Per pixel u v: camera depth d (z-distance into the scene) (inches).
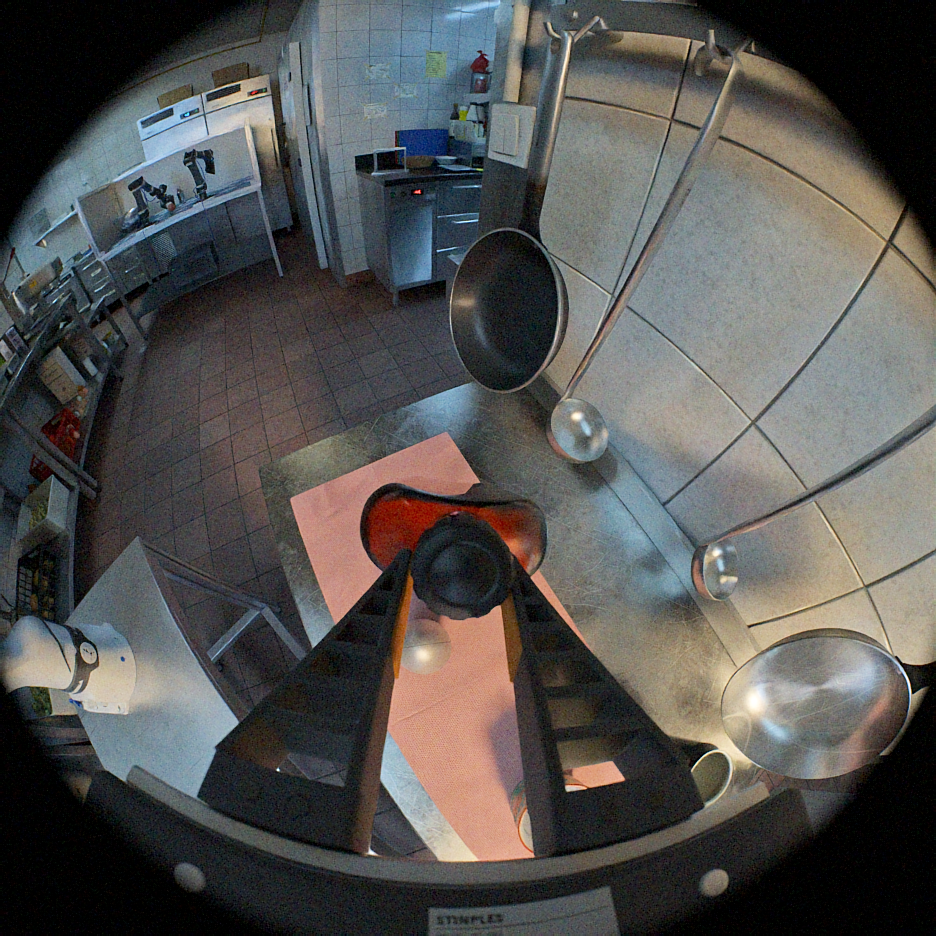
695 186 7.06
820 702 5.31
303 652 36.16
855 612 6.17
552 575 14.85
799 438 7.73
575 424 14.16
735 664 12.11
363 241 82.65
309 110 49.80
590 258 12.76
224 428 60.75
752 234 6.39
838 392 5.94
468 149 60.20
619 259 11.50
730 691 7.67
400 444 18.29
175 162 58.80
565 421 14.09
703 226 7.71
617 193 9.77
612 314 8.90
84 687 8.72
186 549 46.20
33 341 29.43
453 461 17.86
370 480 16.91
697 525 13.36
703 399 10.98
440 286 93.60
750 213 6.05
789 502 5.89
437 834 8.20
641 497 15.62
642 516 16.03
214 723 13.14
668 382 12.22
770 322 7.31
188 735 12.16
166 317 86.17
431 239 72.44
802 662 6.23
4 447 29.03
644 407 13.97
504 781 9.70
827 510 7.21
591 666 2.85
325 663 2.86
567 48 4.41
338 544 14.95
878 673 3.61
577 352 16.43
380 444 18.21
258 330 79.40
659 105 5.95
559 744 2.08
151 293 81.34
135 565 17.58
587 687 2.59
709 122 3.40
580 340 15.84
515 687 3.20
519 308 13.84
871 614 5.46
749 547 10.87
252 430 60.88
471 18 34.90
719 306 8.75
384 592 3.82
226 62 48.67
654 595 14.38
